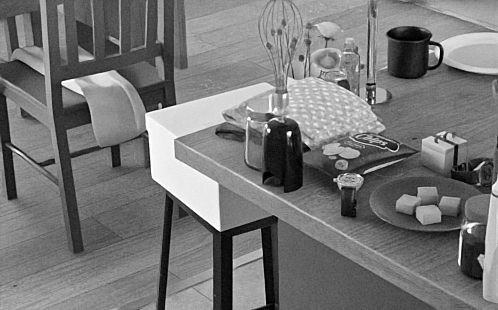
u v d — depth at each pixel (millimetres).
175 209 3791
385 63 4877
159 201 3896
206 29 5318
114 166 4130
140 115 3508
